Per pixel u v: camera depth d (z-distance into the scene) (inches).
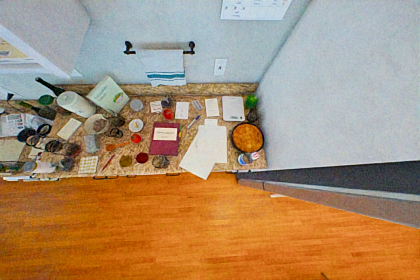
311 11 18.08
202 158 30.86
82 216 56.99
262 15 19.19
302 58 19.87
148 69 25.21
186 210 59.19
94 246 53.78
